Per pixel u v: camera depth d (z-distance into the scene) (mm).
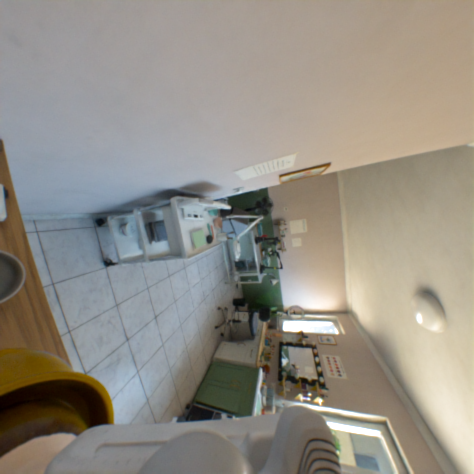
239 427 125
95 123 302
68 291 965
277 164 774
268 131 457
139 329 1404
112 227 1087
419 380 1548
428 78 308
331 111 400
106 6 142
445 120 523
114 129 331
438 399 1306
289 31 198
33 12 131
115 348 1185
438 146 856
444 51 243
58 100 233
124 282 1332
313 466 65
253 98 317
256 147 552
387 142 689
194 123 366
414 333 1604
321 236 3470
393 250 1848
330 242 3429
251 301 4352
